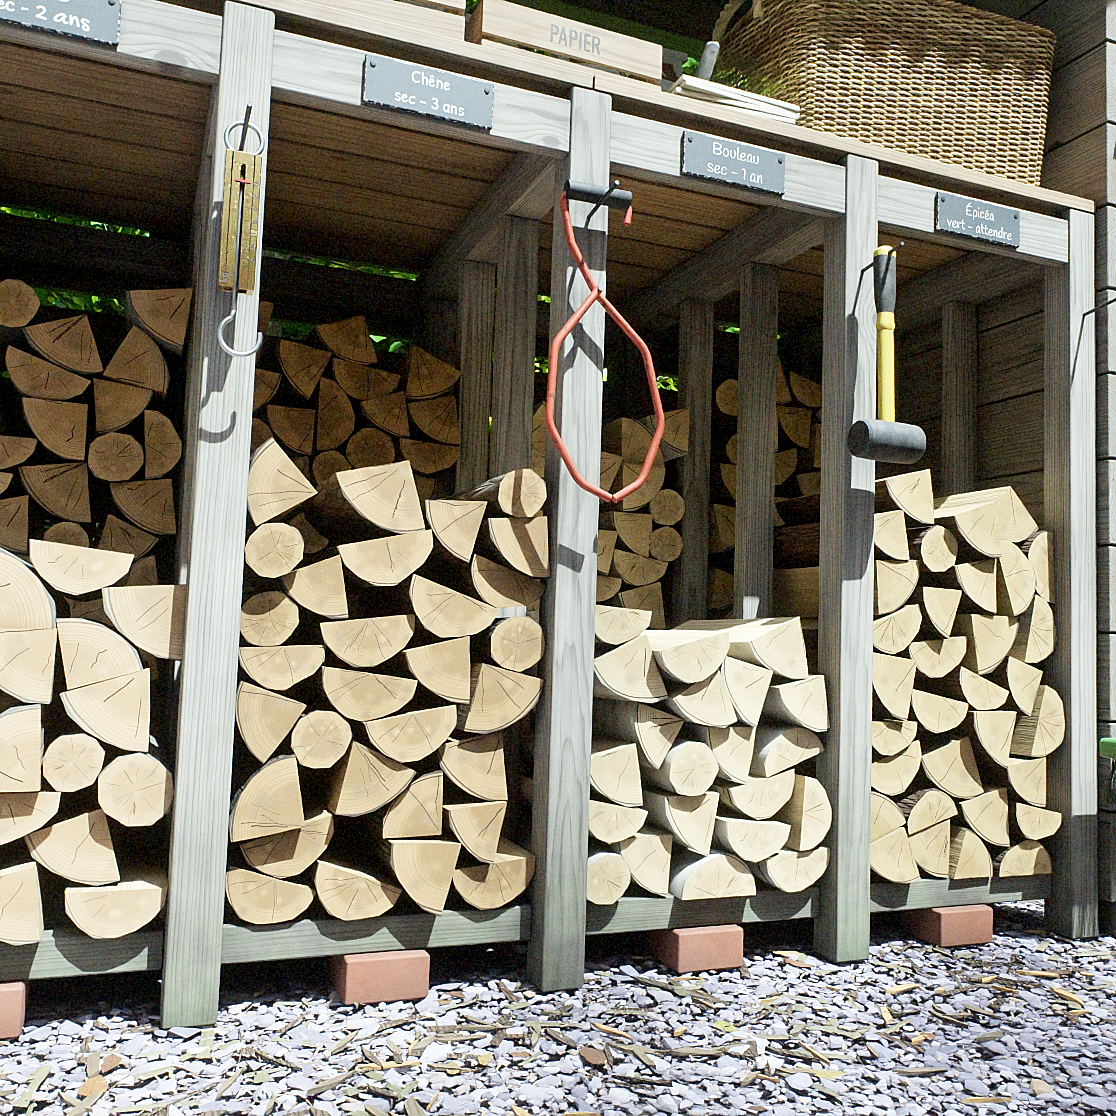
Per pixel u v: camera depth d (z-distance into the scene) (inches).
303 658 50.74
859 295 62.79
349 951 50.91
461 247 75.07
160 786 47.63
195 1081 41.67
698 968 57.05
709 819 58.25
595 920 55.80
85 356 64.21
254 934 49.31
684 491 79.75
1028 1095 42.62
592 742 60.03
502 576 54.64
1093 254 70.30
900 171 65.40
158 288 80.74
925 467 84.71
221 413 48.60
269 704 49.83
